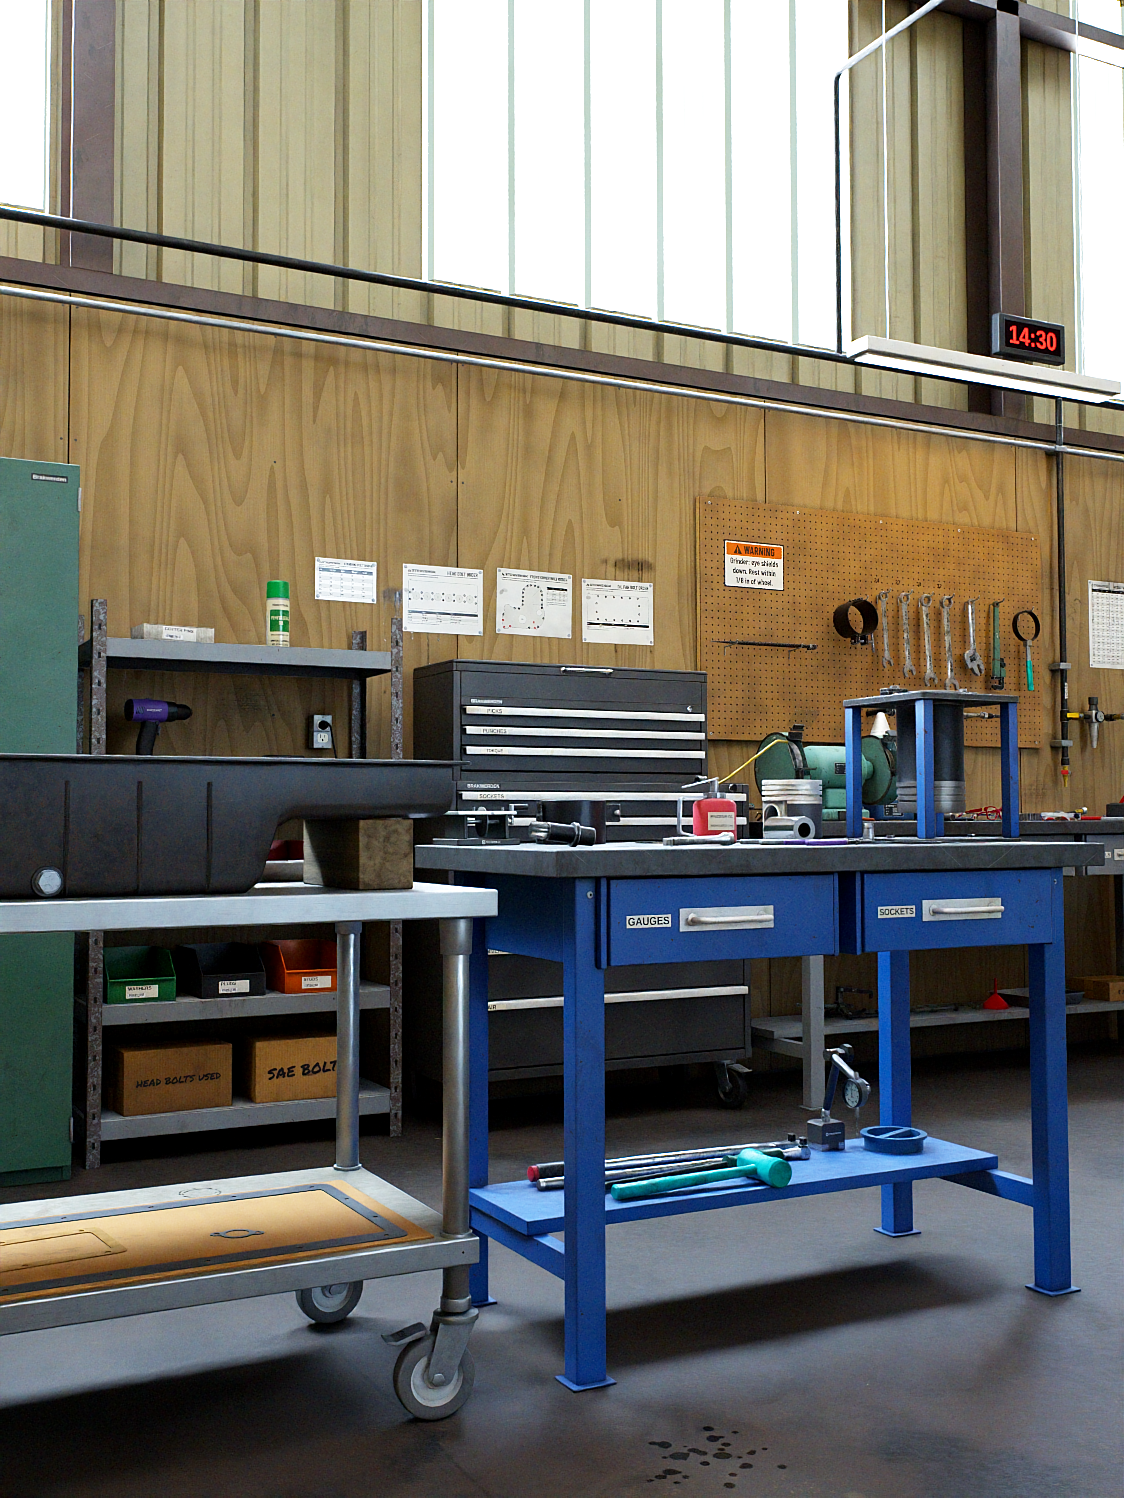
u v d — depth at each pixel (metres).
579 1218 2.409
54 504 3.842
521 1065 4.368
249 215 4.848
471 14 5.216
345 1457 2.142
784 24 5.842
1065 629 6.031
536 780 4.576
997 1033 5.854
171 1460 2.134
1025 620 5.983
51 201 4.564
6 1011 3.735
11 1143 3.727
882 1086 3.312
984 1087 5.075
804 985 4.732
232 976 4.150
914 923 2.727
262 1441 2.198
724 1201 2.757
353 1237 2.276
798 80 5.862
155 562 4.431
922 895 2.738
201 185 4.749
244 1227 2.341
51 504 3.839
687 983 4.641
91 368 4.371
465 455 4.911
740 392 5.426
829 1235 3.275
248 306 4.596
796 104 5.853
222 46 4.801
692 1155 2.995
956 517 5.874
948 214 6.196
